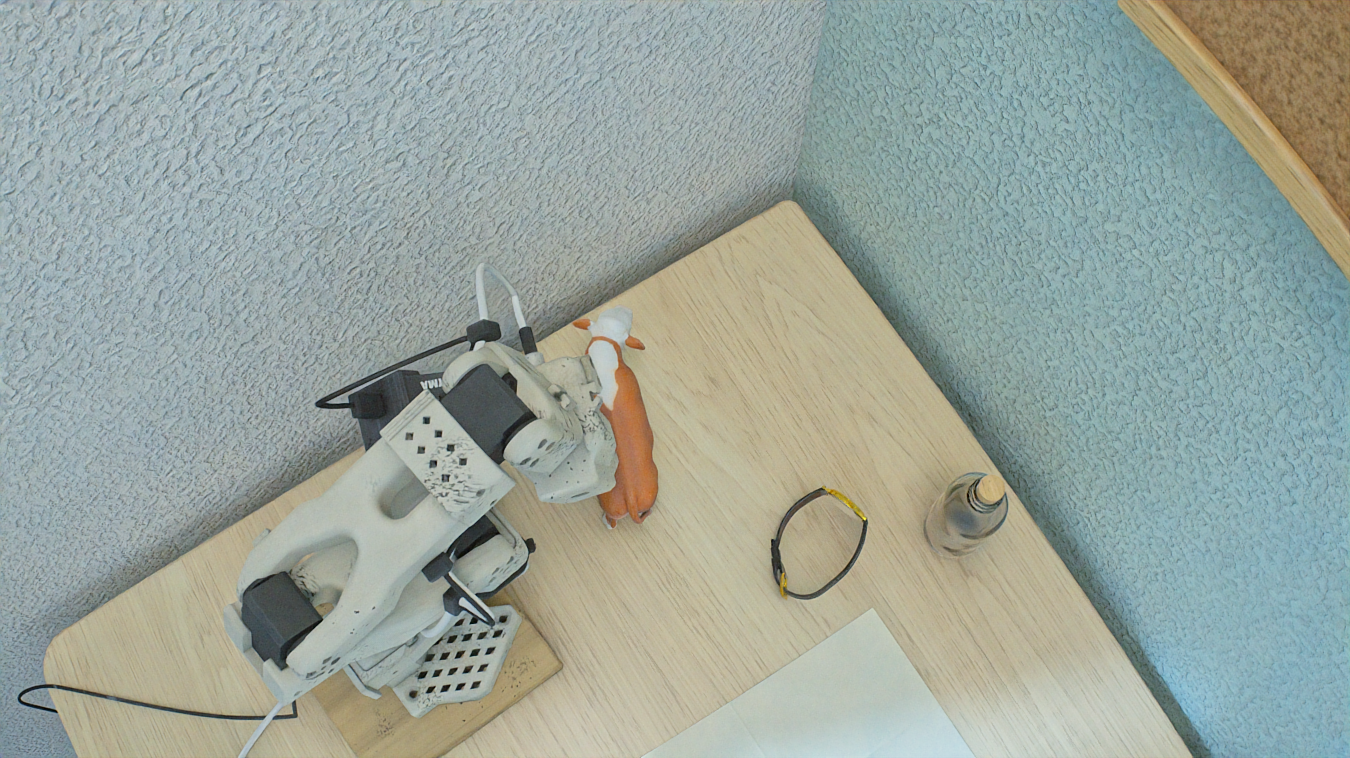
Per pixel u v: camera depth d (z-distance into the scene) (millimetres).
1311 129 341
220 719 678
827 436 738
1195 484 549
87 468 594
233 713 679
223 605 704
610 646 693
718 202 788
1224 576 562
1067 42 463
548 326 800
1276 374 445
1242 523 523
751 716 676
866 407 744
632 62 583
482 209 622
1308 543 475
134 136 417
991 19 505
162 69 397
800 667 685
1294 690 540
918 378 750
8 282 435
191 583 710
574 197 670
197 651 694
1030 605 695
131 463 620
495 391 494
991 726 669
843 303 770
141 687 685
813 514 720
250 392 637
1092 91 466
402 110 509
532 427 490
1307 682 525
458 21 479
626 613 701
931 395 746
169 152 438
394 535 488
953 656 686
